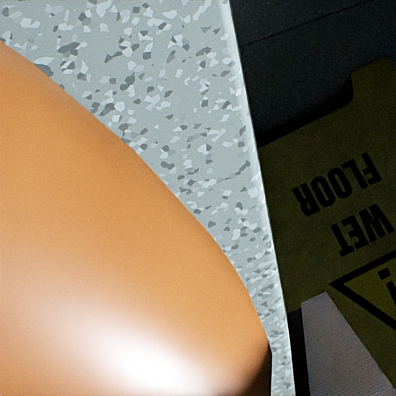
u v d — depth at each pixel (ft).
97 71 0.856
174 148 0.953
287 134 4.513
